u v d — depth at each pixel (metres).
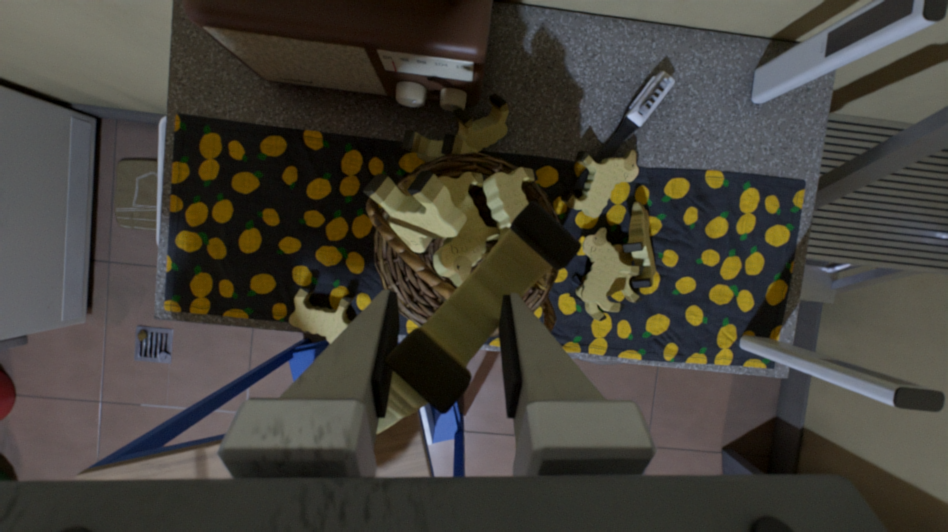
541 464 0.071
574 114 0.464
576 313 0.478
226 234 0.453
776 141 0.477
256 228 0.454
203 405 0.772
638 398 1.387
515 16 0.454
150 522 0.053
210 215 0.451
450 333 0.114
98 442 1.311
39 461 1.305
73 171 1.161
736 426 1.411
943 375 0.961
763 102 0.469
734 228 0.481
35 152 1.057
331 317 0.448
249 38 0.335
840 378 0.359
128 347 1.295
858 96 0.598
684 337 0.486
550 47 0.458
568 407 0.077
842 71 0.532
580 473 0.073
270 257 0.457
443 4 0.320
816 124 0.478
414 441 0.564
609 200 0.471
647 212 0.463
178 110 0.443
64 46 0.736
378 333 0.094
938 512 0.945
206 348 1.307
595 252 0.450
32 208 1.064
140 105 1.094
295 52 0.353
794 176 0.481
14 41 0.739
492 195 0.305
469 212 0.307
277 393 1.327
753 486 0.062
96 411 1.303
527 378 0.086
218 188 0.450
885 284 1.111
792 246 0.486
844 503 0.061
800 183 0.481
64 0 0.568
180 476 0.551
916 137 0.420
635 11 0.451
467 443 1.369
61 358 1.288
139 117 1.180
